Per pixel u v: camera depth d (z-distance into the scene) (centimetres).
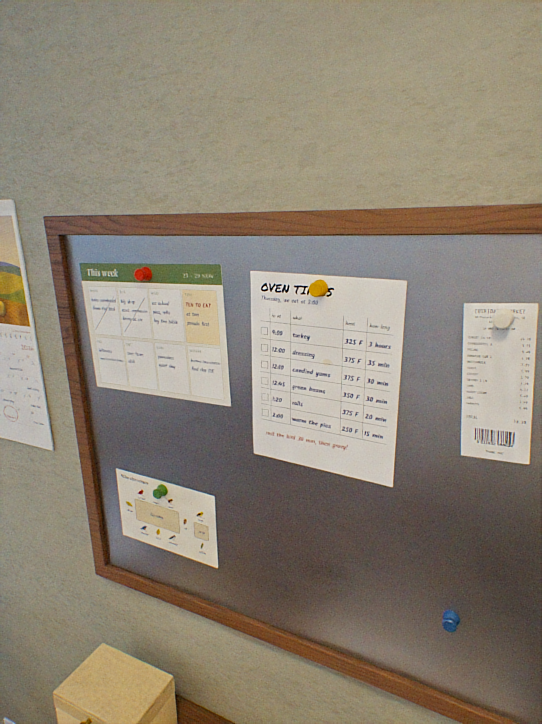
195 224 73.9
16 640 134.0
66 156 84.4
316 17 61.3
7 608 132.0
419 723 81.6
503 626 69.4
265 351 75.1
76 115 81.2
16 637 133.6
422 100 58.4
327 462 75.2
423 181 60.5
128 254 82.3
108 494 100.3
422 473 68.9
